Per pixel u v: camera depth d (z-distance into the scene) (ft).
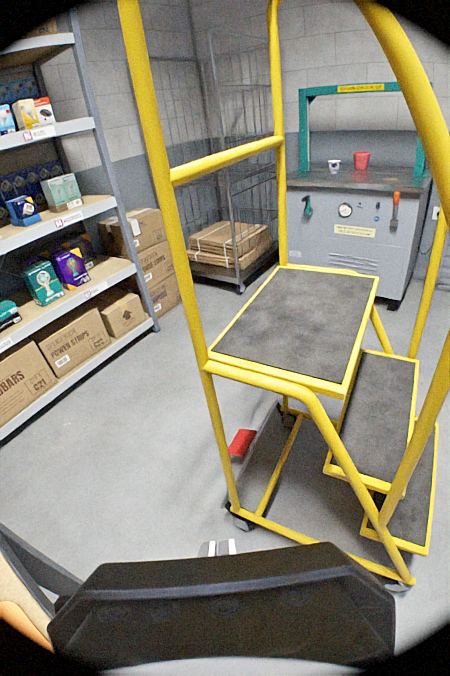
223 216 9.728
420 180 5.140
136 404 5.229
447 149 0.819
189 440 4.534
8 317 4.499
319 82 6.207
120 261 6.089
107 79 5.742
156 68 6.537
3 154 4.732
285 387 1.761
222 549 0.497
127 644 0.220
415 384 2.654
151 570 0.343
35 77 4.622
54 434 4.889
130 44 1.037
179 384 5.490
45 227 4.383
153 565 0.356
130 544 3.438
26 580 0.853
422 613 2.491
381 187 5.108
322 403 4.779
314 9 5.333
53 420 5.137
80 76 4.108
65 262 5.072
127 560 3.293
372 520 2.119
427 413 1.384
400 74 0.765
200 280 8.693
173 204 1.423
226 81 7.292
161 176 1.337
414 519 2.450
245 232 8.069
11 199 4.663
